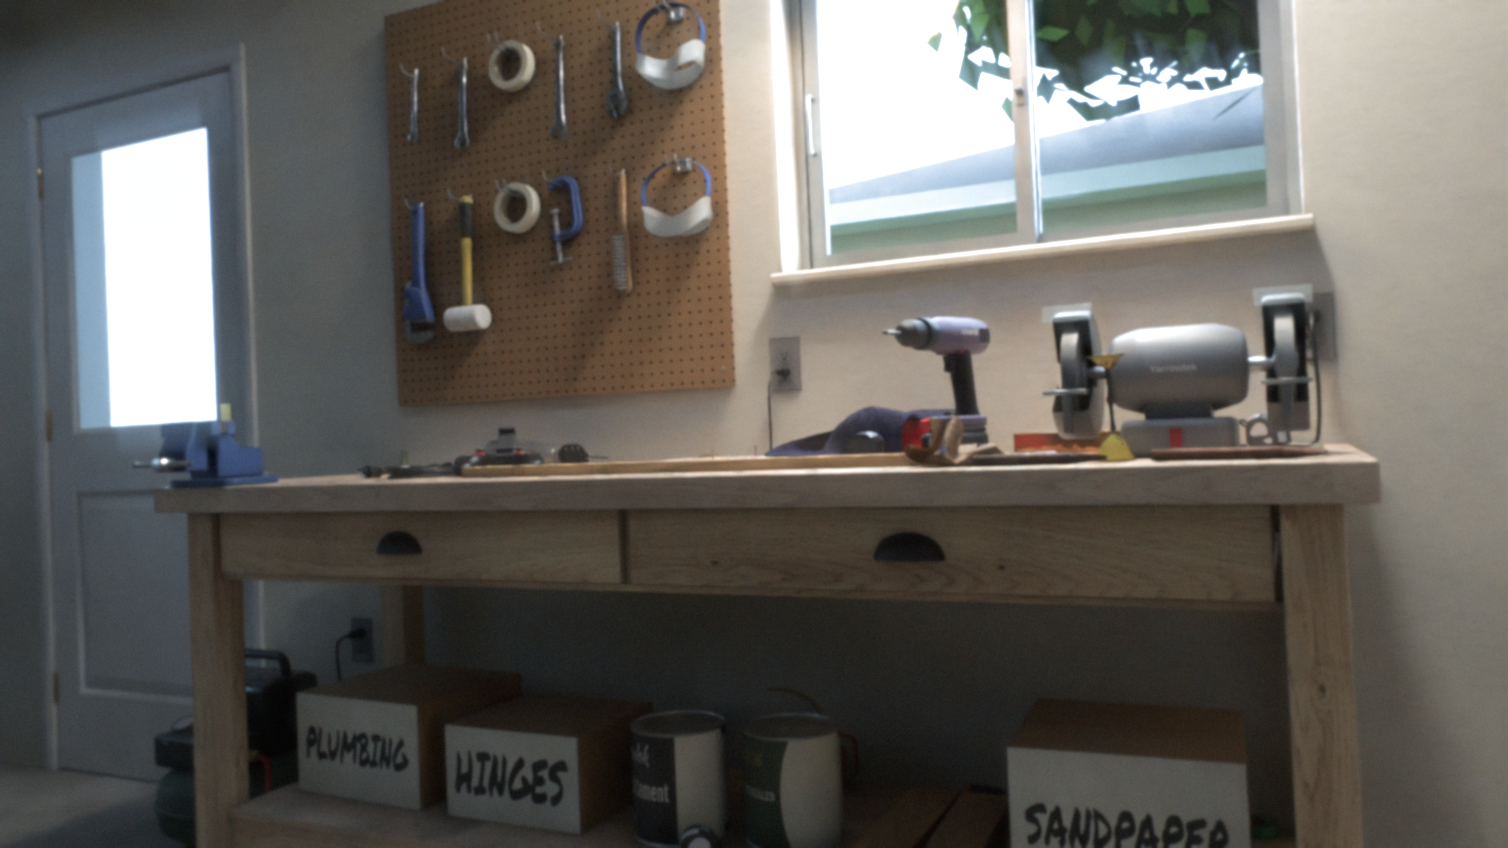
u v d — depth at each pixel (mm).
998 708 2123
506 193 2562
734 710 2372
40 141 3419
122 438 3255
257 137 3002
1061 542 1464
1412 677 1824
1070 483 1404
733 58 2368
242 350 3012
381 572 1989
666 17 2414
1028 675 2097
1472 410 1786
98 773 3329
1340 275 1867
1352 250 1859
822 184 2397
